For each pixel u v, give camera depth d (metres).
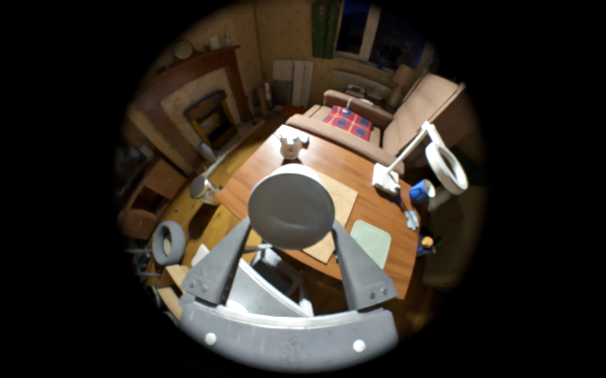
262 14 0.698
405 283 0.236
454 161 0.136
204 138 1.092
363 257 0.073
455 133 0.214
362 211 0.376
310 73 1.315
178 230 0.732
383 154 0.524
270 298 0.214
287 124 0.636
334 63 1.087
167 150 0.775
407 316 0.442
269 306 0.202
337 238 0.095
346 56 1.022
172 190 0.899
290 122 0.627
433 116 0.271
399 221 0.352
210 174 1.140
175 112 0.679
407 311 0.471
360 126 0.844
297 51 1.118
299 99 1.687
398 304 0.532
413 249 0.293
